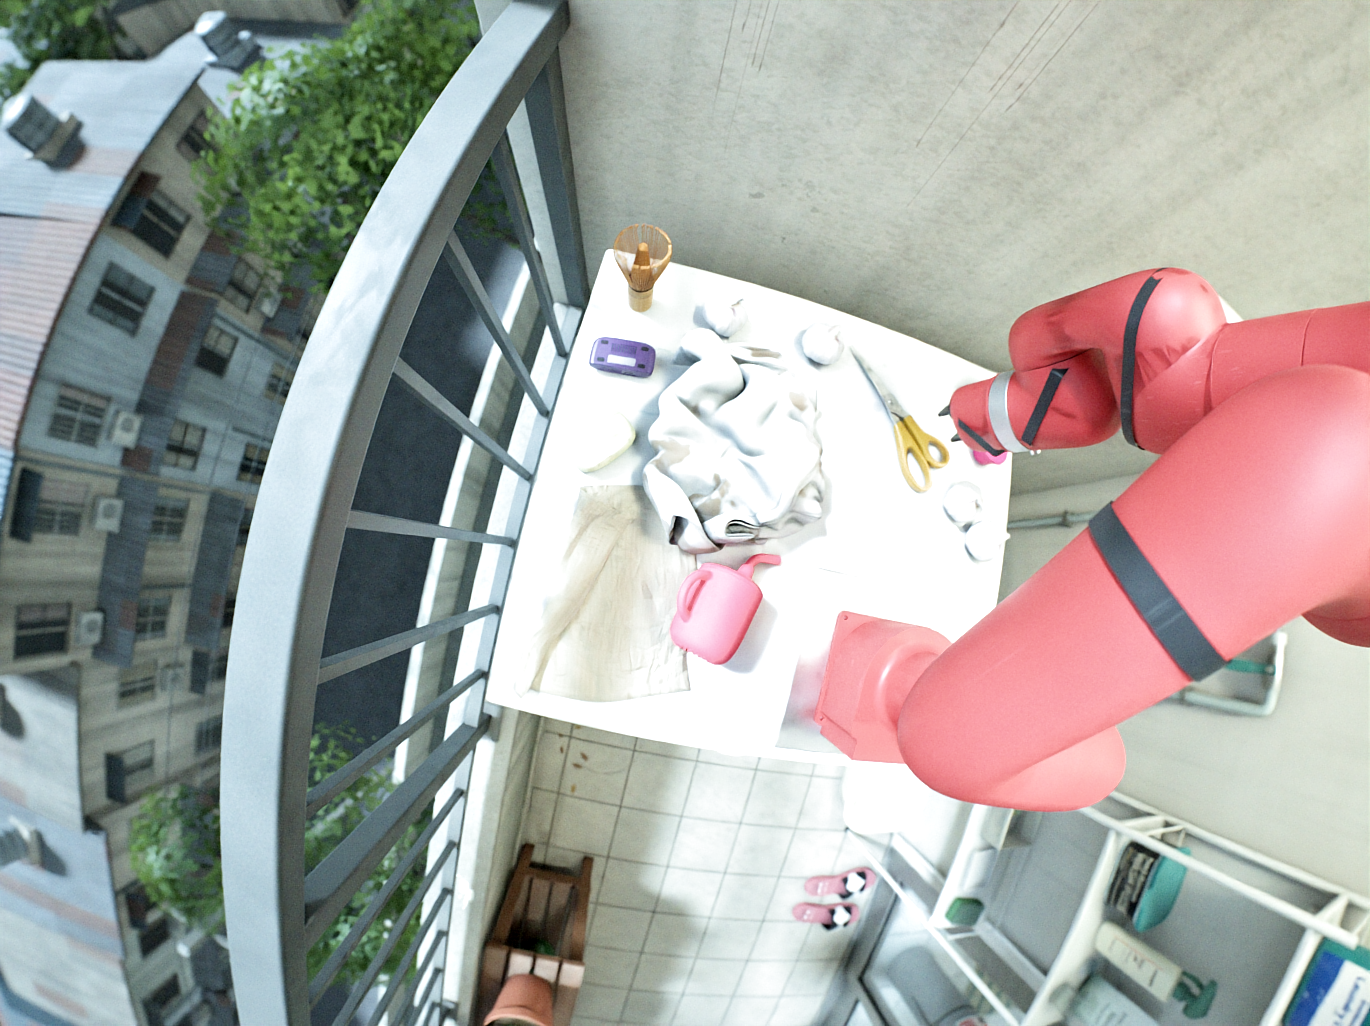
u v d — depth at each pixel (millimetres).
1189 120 170
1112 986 404
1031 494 1114
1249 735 405
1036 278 418
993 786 164
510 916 872
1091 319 208
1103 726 117
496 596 666
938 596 466
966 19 194
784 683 457
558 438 463
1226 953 283
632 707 444
